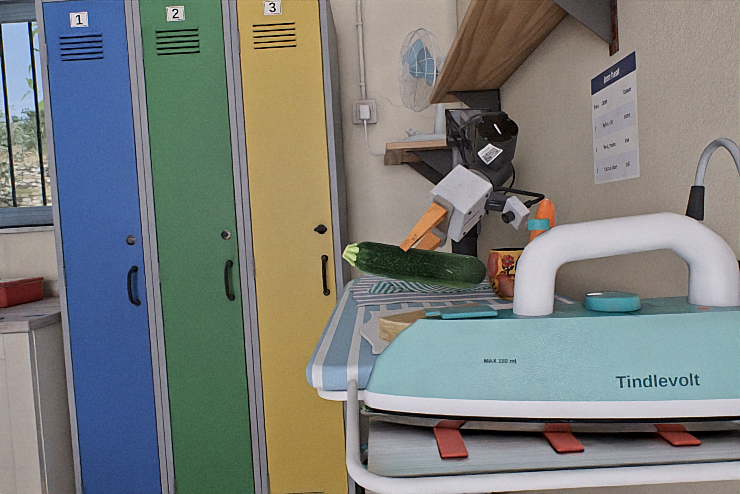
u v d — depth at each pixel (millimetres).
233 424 1470
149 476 1479
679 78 544
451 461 316
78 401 1472
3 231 1859
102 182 1444
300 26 1420
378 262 645
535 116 1023
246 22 1421
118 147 1440
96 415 1473
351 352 544
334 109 1506
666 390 334
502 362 353
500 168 738
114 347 1464
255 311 1455
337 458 1471
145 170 1442
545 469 302
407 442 347
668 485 611
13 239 1880
